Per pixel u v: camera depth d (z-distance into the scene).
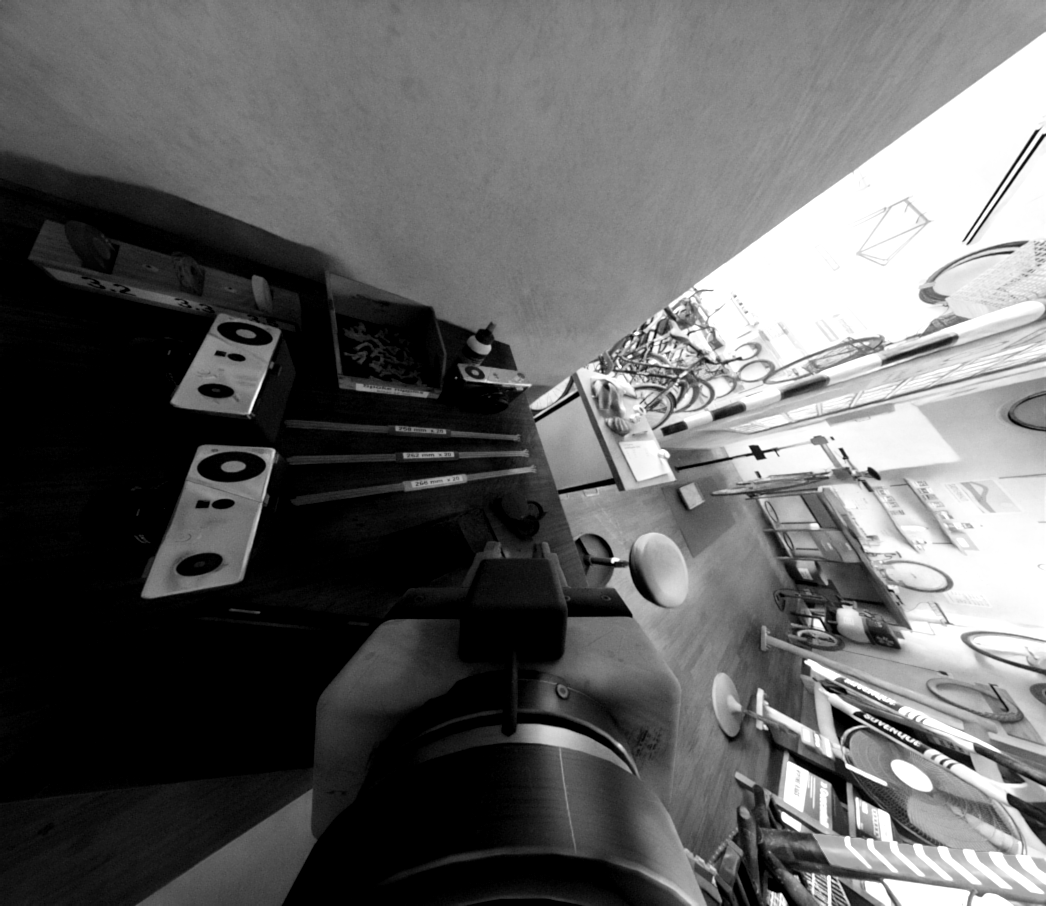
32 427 0.151
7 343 0.158
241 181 0.217
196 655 0.130
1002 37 0.213
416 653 0.070
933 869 0.440
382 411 0.282
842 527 3.167
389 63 0.174
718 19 0.180
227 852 0.220
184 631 0.131
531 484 0.369
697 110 0.224
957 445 2.872
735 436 2.855
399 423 0.288
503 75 0.188
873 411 2.429
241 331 0.178
